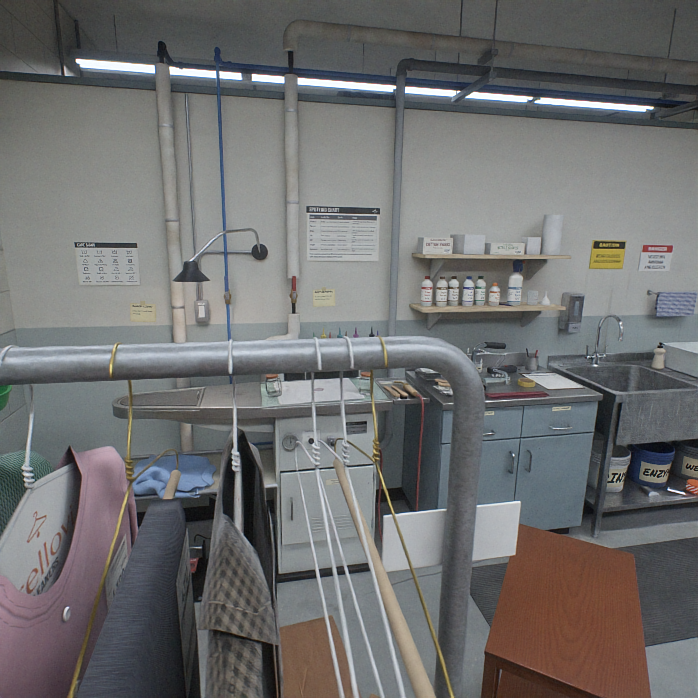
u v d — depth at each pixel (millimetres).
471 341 2976
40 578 361
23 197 2314
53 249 2390
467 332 2957
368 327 2819
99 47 3880
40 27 2853
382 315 2820
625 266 3079
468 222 2798
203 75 3515
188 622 492
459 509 419
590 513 3010
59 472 402
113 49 3918
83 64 3348
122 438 2673
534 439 2518
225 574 280
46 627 349
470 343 2978
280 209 2568
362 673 1885
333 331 2781
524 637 1210
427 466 2613
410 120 2601
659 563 2546
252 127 2449
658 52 3807
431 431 2537
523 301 2987
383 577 392
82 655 256
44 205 2339
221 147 2388
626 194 2964
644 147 2918
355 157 2586
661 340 3267
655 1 2995
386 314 2823
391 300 2729
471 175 2738
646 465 2926
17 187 2299
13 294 2399
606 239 3007
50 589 356
